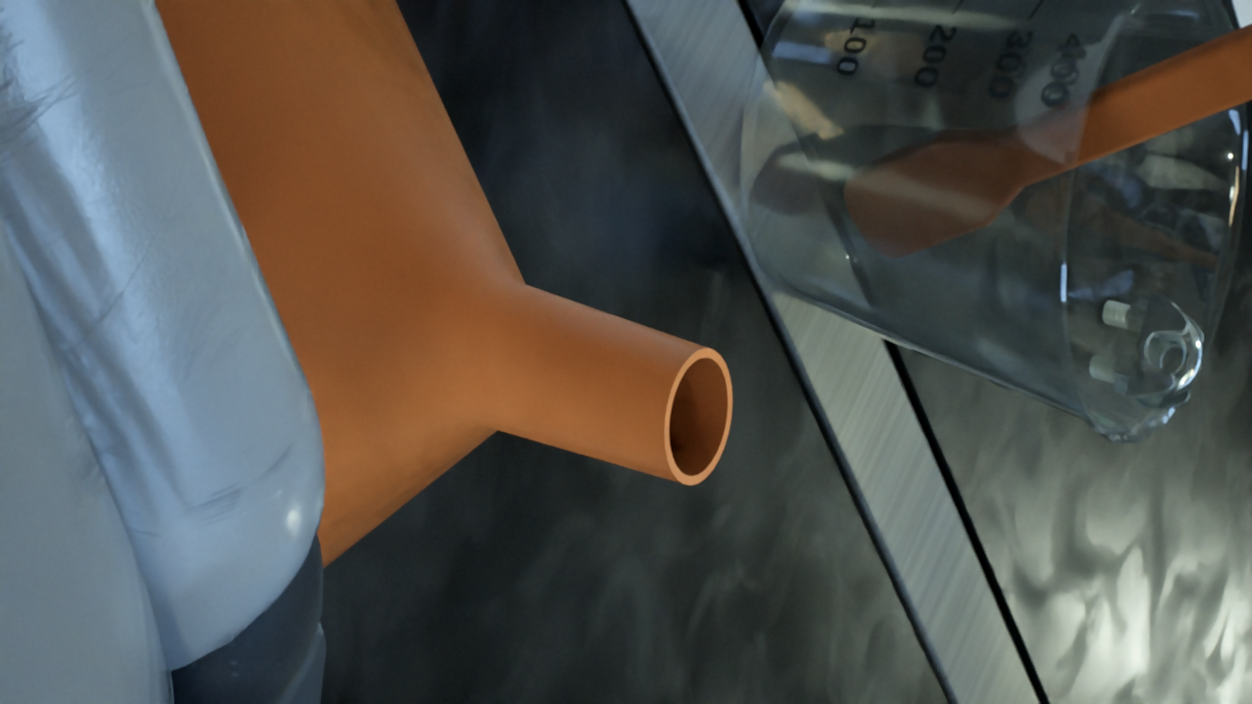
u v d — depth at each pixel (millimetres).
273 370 209
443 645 573
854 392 687
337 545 488
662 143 608
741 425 649
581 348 431
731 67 624
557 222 583
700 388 435
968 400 733
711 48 617
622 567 620
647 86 600
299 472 211
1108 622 820
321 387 451
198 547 205
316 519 215
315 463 215
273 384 209
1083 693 814
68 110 191
